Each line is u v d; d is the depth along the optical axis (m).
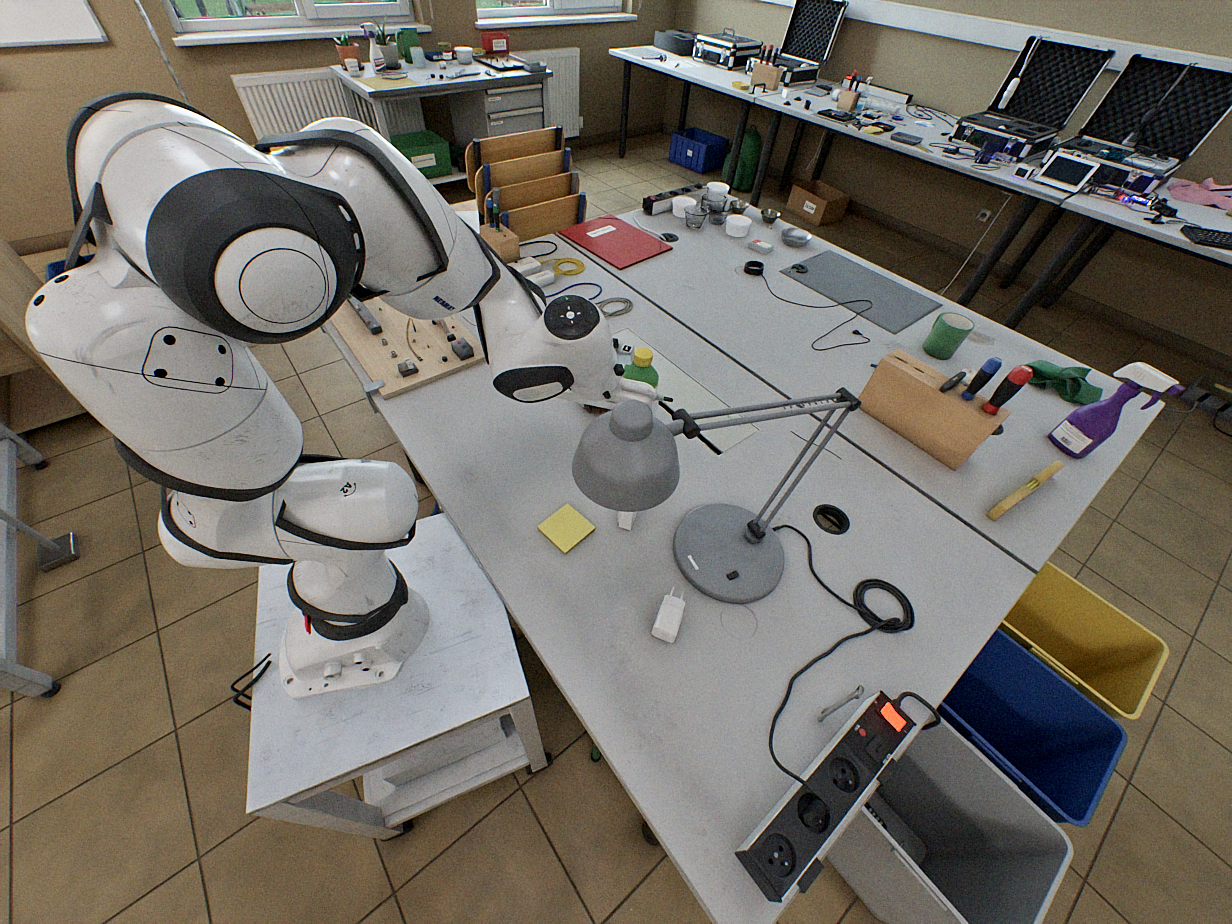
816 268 1.605
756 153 3.753
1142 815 1.270
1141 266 2.695
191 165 0.275
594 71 4.112
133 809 1.172
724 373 1.218
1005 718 1.220
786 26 3.586
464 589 0.852
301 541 0.509
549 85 3.863
